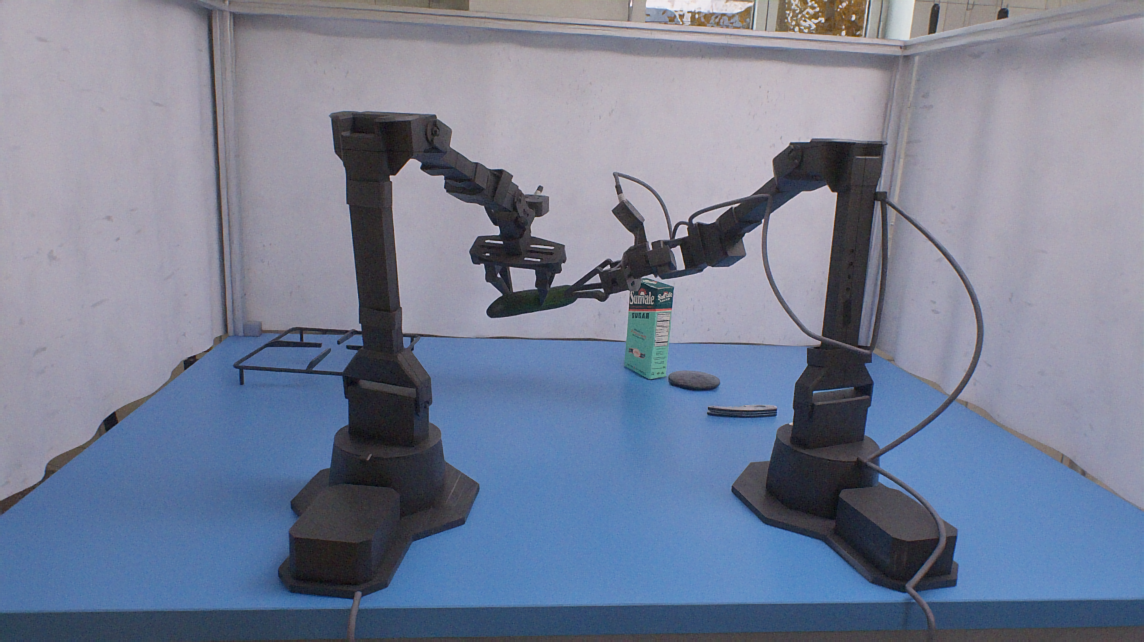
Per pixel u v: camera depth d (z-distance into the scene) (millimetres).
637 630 741
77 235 1004
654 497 953
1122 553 877
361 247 813
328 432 1099
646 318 1405
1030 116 1246
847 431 938
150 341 1205
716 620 747
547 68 1536
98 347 1080
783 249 1666
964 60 1407
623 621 737
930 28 2165
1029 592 788
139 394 1188
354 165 781
